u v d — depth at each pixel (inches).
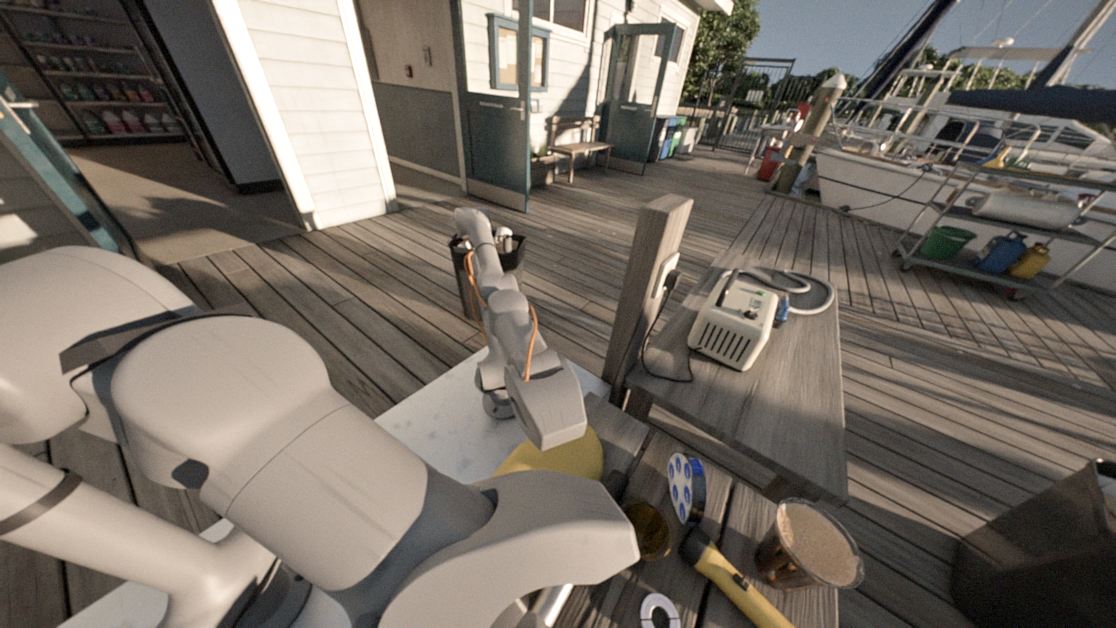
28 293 4.92
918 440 57.41
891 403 64.29
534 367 16.15
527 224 128.44
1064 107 262.02
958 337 86.41
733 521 19.98
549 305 82.70
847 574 14.71
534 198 158.04
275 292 77.66
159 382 5.00
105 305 5.48
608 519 6.29
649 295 25.81
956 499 48.93
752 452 26.26
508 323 18.93
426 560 5.51
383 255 97.31
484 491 7.67
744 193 204.22
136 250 70.60
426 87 150.25
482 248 24.05
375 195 119.79
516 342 17.65
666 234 22.39
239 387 5.51
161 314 6.14
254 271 86.02
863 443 55.89
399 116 171.69
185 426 4.91
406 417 27.09
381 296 79.82
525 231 122.21
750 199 192.71
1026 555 33.13
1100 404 69.22
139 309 5.85
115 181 129.63
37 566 34.29
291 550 5.28
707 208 169.00
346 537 5.35
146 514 12.09
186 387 5.13
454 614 5.16
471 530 5.98
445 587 5.20
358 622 5.15
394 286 84.03
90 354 5.05
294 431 5.69
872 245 142.58
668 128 263.49
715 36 1515.28
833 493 23.63
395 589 5.45
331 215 110.71
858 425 59.01
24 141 43.65
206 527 38.30
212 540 19.21
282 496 5.28
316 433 5.85
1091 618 29.18
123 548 11.29
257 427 5.46
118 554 11.22
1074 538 30.01
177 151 174.46
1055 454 57.39
